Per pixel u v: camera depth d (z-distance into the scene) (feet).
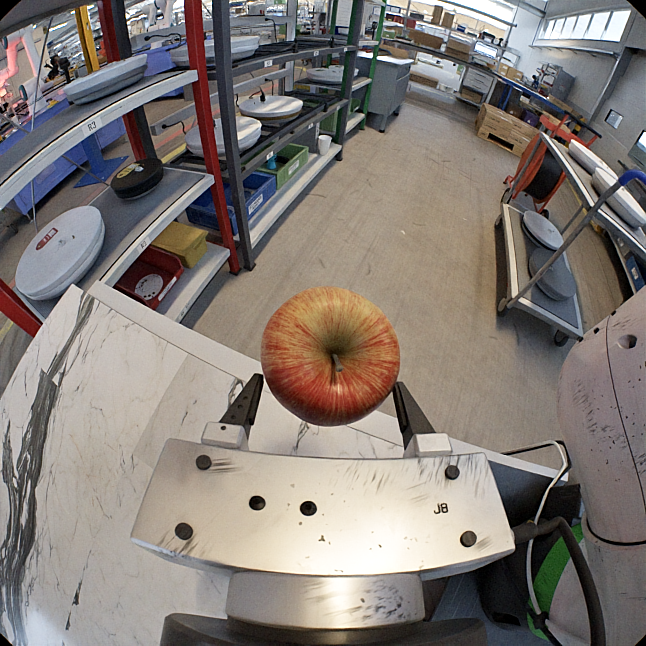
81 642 0.339
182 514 0.240
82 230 1.853
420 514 0.261
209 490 0.271
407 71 6.991
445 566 0.206
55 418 0.850
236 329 3.884
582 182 2.435
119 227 2.258
